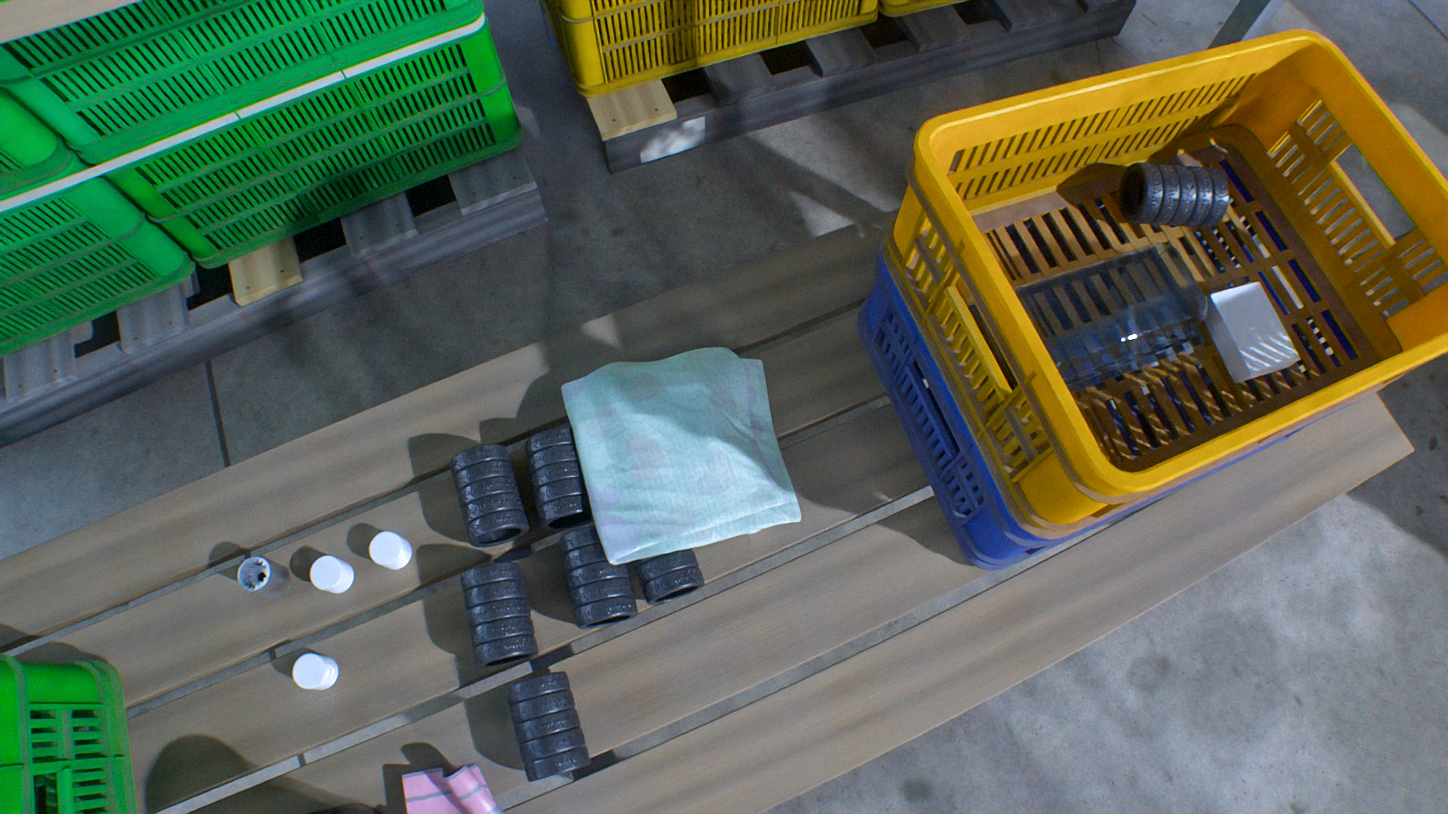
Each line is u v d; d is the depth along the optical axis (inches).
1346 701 47.57
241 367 53.11
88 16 12.52
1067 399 19.28
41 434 50.75
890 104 63.12
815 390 31.83
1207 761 46.12
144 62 36.14
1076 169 27.53
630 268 56.82
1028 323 19.98
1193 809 45.09
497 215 54.78
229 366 53.10
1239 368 25.23
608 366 30.15
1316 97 25.48
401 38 42.23
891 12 59.67
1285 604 49.78
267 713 26.62
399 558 28.00
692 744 26.99
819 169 60.48
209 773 25.77
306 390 52.68
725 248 57.67
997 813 44.88
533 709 25.20
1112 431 24.92
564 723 25.35
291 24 38.29
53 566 28.04
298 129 44.28
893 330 29.08
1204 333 26.48
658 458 28.20
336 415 52.13
